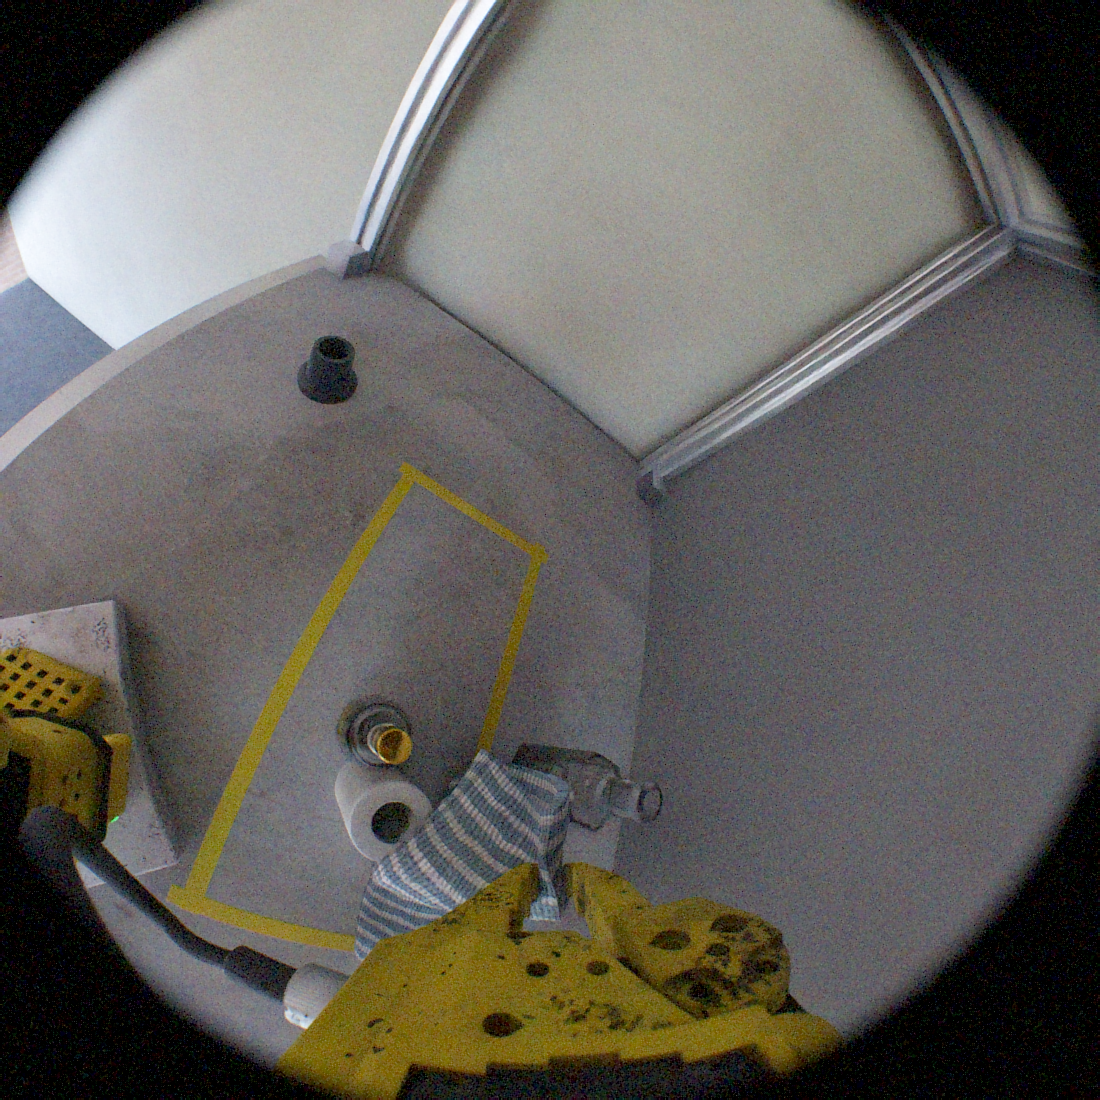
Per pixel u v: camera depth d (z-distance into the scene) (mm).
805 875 125
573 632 336
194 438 189
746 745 224
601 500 461
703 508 434
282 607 193
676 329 417
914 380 228
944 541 164
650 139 246
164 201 314
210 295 482
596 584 386
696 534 421
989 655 108
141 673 120
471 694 248
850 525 245
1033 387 116
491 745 236
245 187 318
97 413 139
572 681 309
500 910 52
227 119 227
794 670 228
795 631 246
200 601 159
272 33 143
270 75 190
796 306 337
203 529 176
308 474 241
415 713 217
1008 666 95
